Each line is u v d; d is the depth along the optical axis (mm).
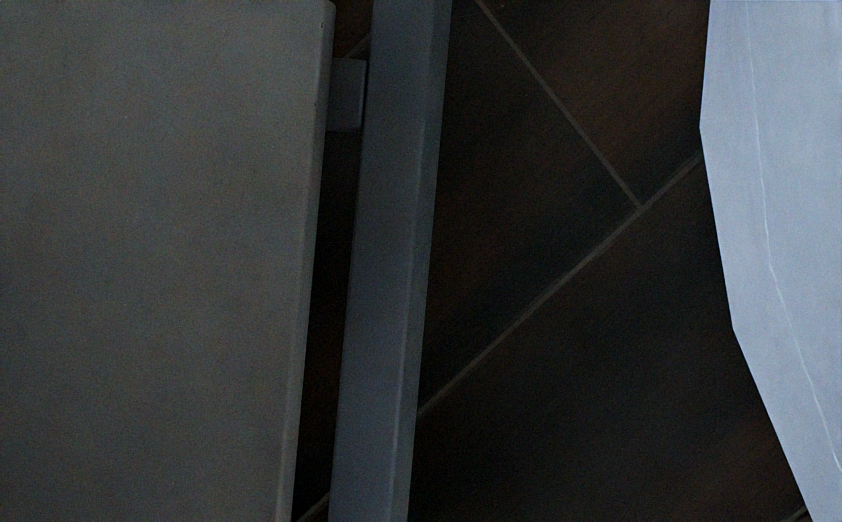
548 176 1118
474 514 1118
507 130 1124
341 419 917
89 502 921
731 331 1093
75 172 930
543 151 1120
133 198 924
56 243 930
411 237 914
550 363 1113
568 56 1119
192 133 919
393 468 911
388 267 916
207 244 915
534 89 1122
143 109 925
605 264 1109
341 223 1142
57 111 934
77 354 926
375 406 914
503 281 1121
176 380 915
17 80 938
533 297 1117
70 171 931
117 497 918
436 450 1124
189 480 911
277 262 908
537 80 1122
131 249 923
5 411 932
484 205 1125
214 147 917
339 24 1148
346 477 915
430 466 1124
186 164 919
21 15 940
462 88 1131
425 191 925
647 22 1111
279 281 907
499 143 1125
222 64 918
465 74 1131
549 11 1123
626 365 1104
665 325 1101
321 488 1137
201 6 921
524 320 1117
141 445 917
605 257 1110
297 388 913
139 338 920
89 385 924
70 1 935
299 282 906
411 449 935
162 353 917
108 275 924
